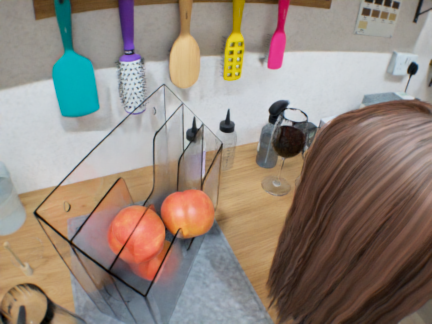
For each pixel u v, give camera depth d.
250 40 0.660
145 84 0.564
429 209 0.171
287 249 0.340
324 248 0.254
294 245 0.315
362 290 0.226
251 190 0.727
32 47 0.459
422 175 0.180
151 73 0.613
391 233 0.188
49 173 0.650
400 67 0.920
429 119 0.199
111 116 0.636
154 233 0.364
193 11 0.559
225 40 0.635
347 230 0.216
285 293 0.348
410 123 0.204
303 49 0.740
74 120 0.599
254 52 0.687
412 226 0.178
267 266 0.559
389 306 0.218
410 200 0.180
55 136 0.600
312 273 0.281
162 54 0.595
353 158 0.217
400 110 0.217
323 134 0.287
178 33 0.578
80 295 0.465
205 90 0.701
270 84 0.773
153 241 0.361
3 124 0.520
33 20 0.429
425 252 0.174
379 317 0.236
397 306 0.211
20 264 0.457
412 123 0.203
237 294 0.503
